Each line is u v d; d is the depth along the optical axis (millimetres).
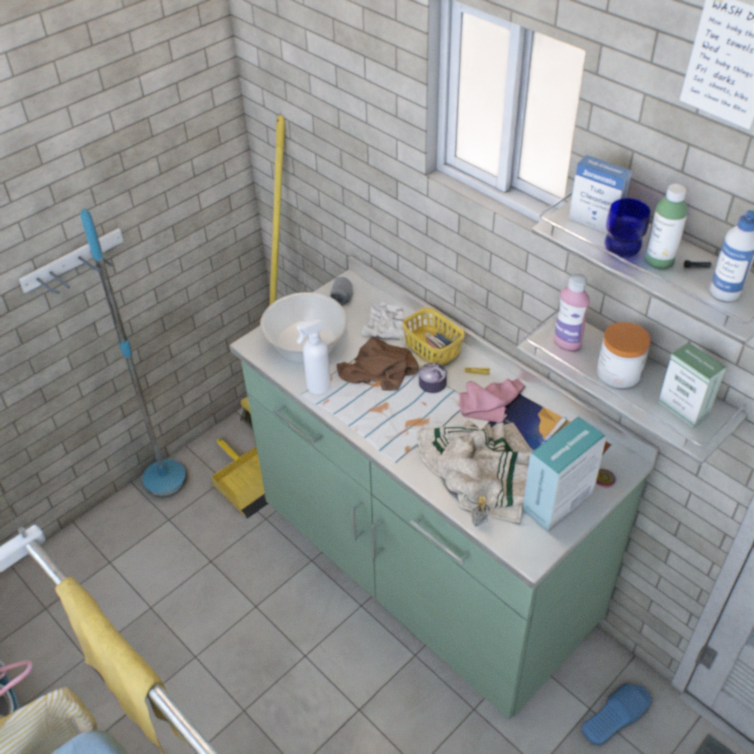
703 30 1644
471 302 2560
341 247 2910
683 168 1825
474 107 2255
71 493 3217
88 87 2478
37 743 1692
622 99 1846
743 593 2366
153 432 3201
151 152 2734
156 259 2958
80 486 3232
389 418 2457
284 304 2694
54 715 1694
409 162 2442
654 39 1725
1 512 3023
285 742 2713
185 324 3205
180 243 2998
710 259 1863
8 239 2534
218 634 2967
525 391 2518
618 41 1784
